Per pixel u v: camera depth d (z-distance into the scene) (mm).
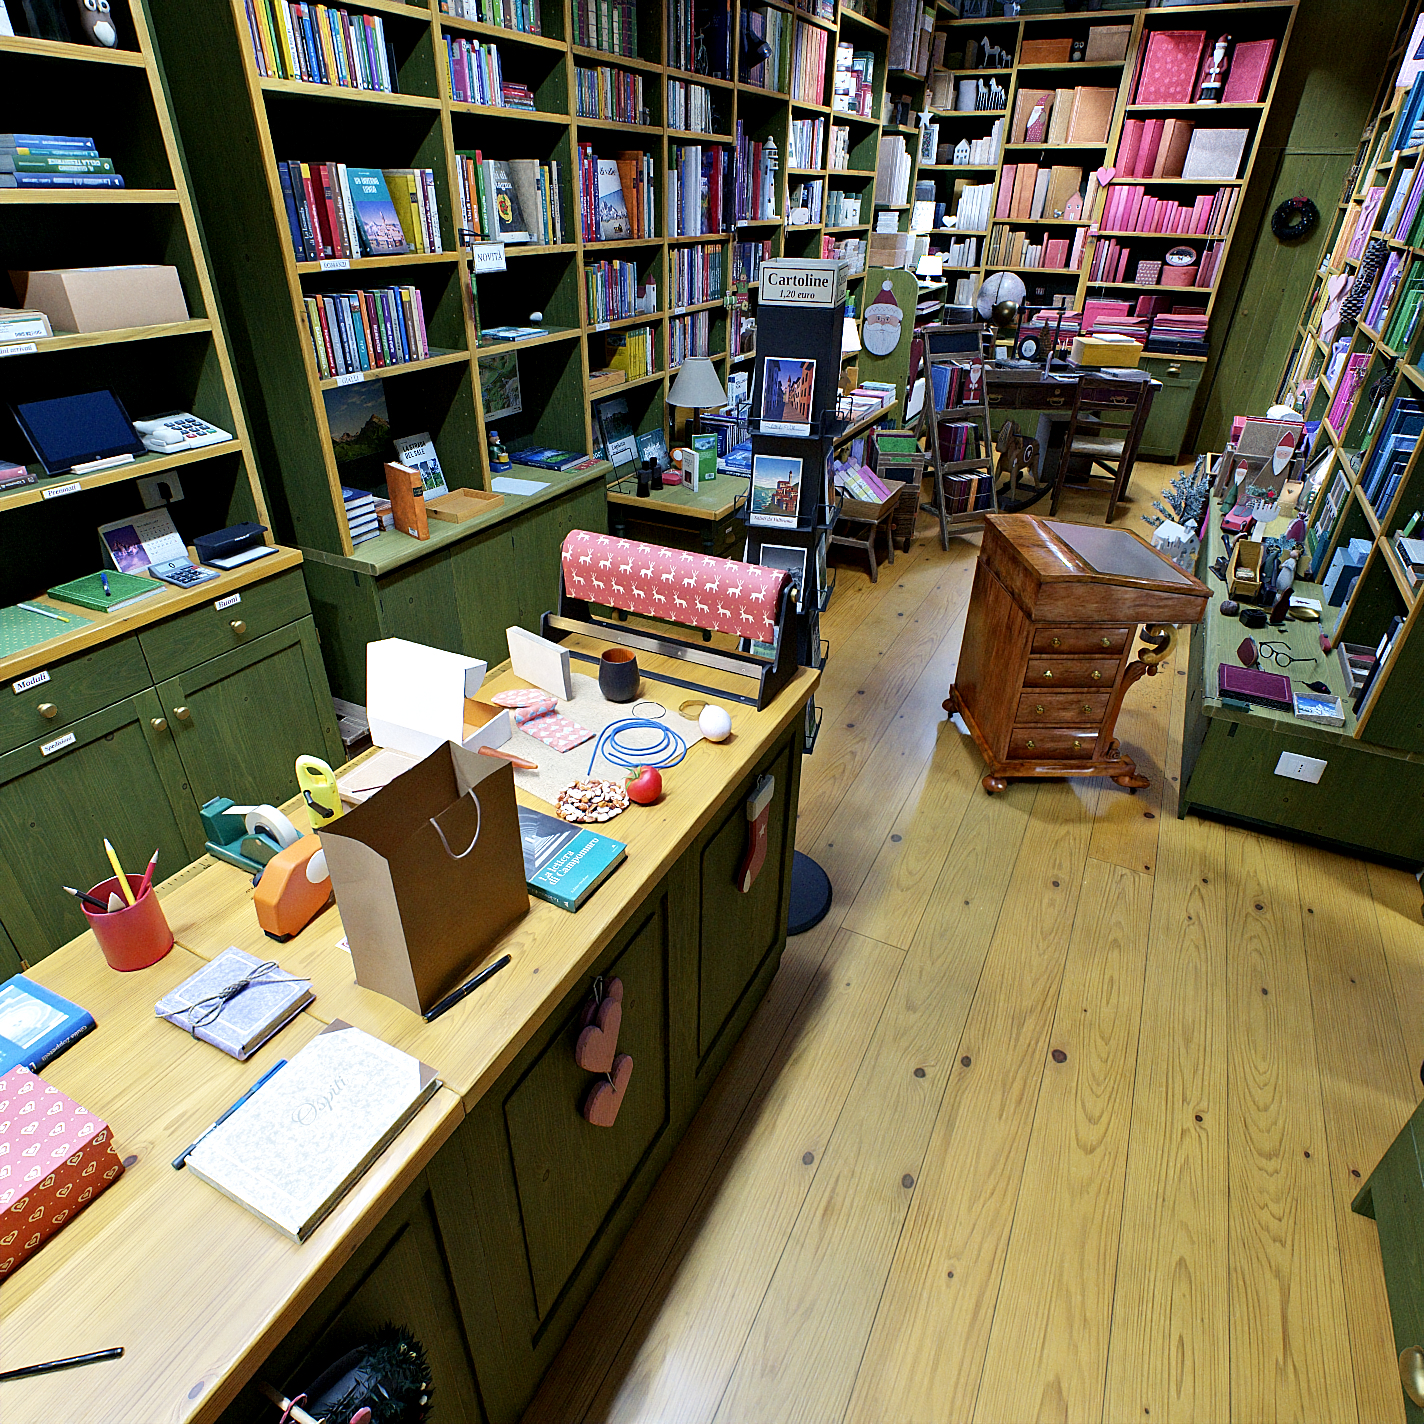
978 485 5037
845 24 5254
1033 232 6901
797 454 1873
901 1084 2047
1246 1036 2179
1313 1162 1897
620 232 3599
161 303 2108
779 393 1808
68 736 2040
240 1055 1003
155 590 2198
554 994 1122
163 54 2170
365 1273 952
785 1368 1550
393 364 2717
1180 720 3492
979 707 3133
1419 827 2606
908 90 6095
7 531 2119
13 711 1924
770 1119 1965
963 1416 1493
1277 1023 2215
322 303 2442
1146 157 6168
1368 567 2922
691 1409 1495
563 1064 1255
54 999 1055
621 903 1248
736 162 4179
